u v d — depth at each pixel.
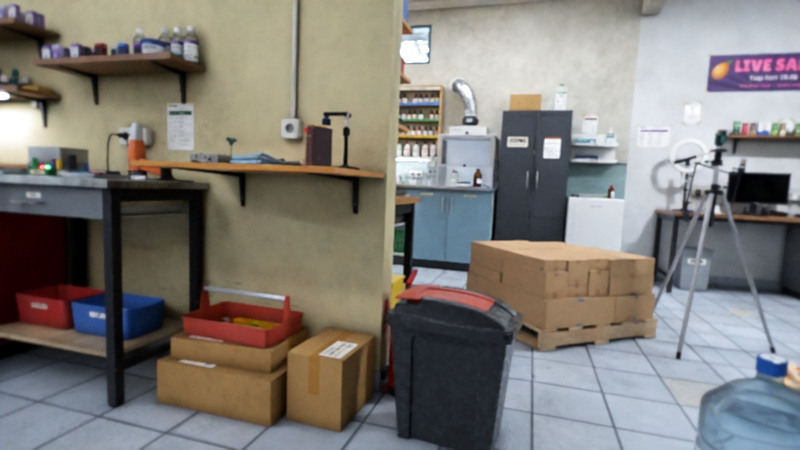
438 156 4.681
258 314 1.883
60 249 2.214
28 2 2.198
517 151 4.468
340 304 1.847
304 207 1.857
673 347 2.561
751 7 4.188
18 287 2.043
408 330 1.449
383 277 1.789
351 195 1.792
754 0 4.177
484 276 2.983
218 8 1.895
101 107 2.122
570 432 1.598
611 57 4.559
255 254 1.945
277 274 1.921
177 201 1.909
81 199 1.586
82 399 1.678
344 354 1.567
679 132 4.442
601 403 1.831
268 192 1.900
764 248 4.319
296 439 1.479
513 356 2.311
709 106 4.351
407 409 1.489
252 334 1.605
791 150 4.192
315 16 1.772
